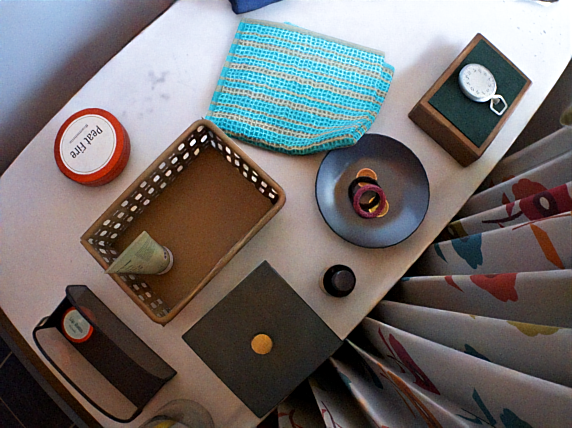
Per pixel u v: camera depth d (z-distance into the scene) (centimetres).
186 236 55.4
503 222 43.8
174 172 54.8
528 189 44.7
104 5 66.9
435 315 36.8
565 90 104.8
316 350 41.7
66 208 55.8
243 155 49.6
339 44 58.6
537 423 18.4
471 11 61.3
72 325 51.5
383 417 30.7
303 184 56.9
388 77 58.5
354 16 60.5
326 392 51.0
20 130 72.1
